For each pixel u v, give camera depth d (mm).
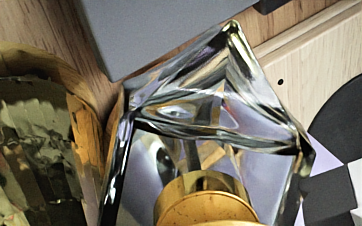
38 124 280
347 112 455
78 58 323
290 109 418
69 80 312
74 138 292
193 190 135
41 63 301
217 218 135
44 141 277
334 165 305
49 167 271
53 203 264
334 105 441
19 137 272
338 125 458
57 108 293
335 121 453
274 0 352
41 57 303
